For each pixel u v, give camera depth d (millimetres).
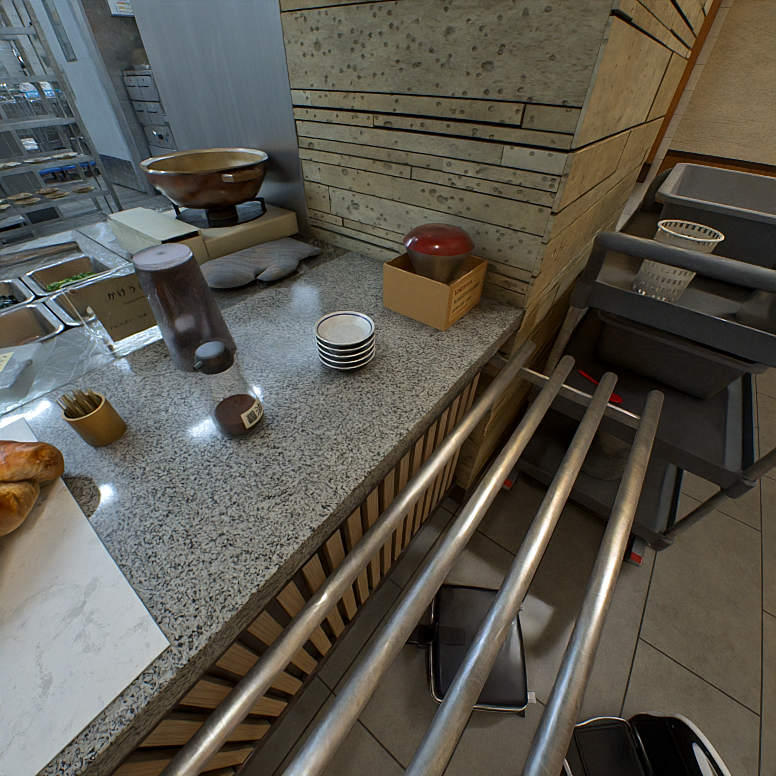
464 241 545
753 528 1140
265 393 478
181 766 258
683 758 619
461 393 723
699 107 1620
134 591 294
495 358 683
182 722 376
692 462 760
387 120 608
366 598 848
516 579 364
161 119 3257
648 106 784
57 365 515
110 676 250
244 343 561
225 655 388
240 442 416
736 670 857
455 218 635
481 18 449
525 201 547
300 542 330
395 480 639
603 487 1069
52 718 231
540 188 522
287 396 474
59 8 3003
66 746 222
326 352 481
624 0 372
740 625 931
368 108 616
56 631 269
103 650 262
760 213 643
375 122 623
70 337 569
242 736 564
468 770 732
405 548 942
